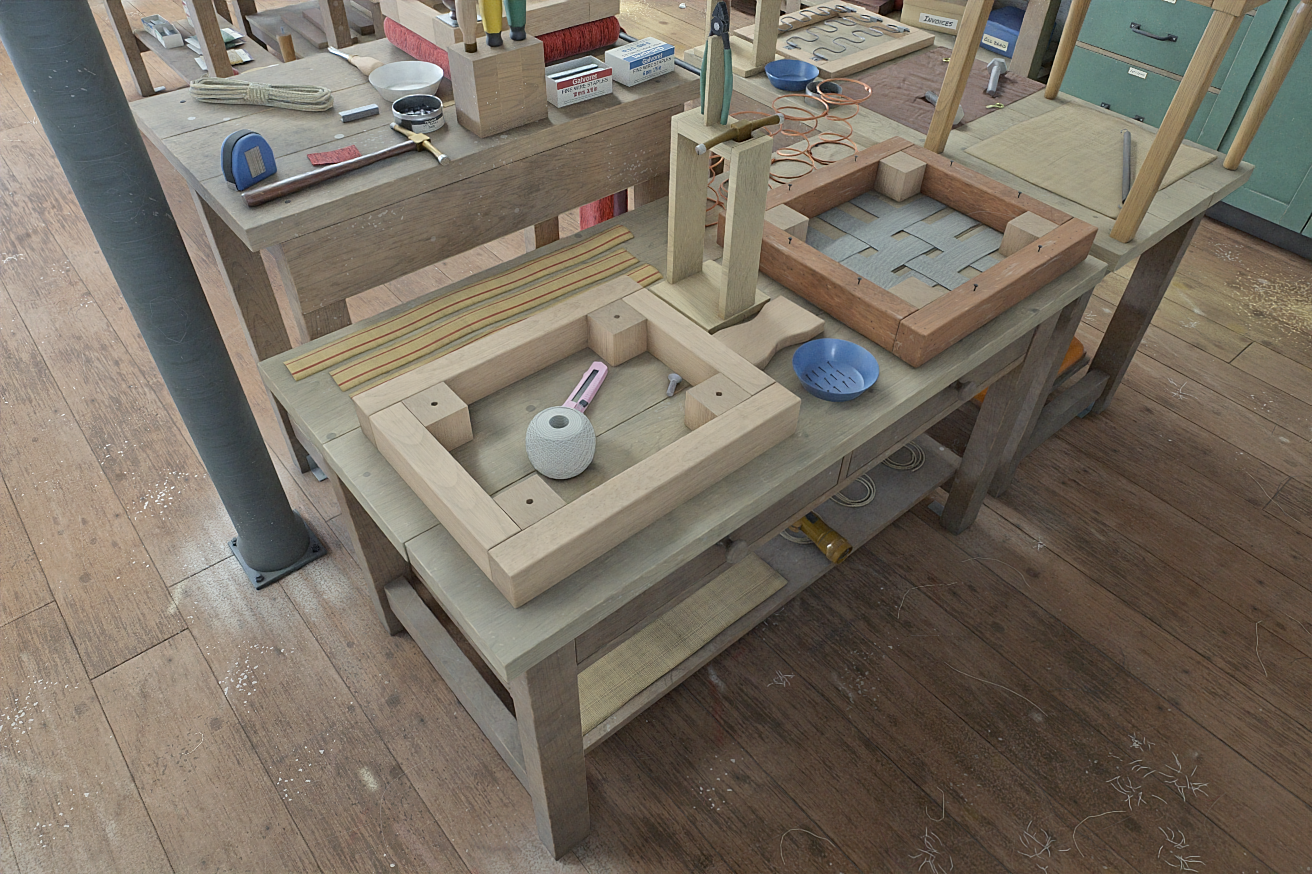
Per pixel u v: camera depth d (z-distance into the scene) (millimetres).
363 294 2490
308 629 1701
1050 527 1928
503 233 1448
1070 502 1983
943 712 1606
